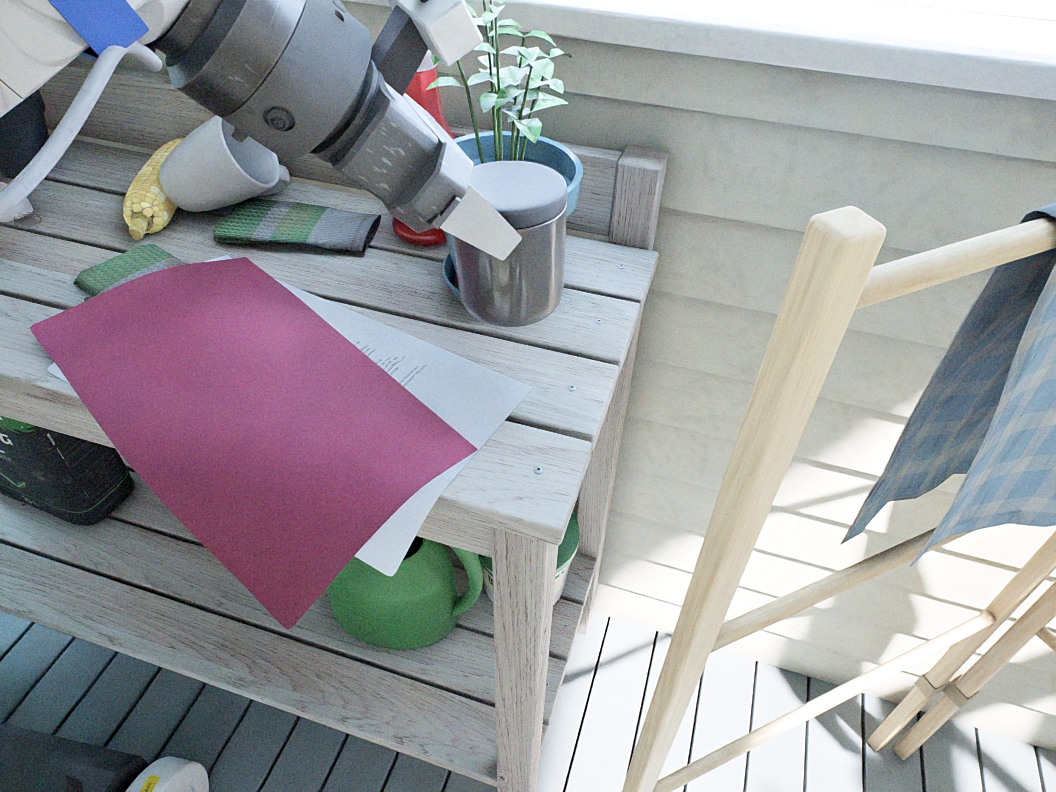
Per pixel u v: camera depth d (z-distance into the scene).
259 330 0.651
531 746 0.823
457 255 0.528
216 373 0.613
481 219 0.461
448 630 1.084
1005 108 0.645
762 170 0.749
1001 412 0.432
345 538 0.533
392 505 0.533
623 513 1.202
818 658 1.298
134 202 0.746
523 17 0.686
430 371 0.630
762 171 0.749
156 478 0.563
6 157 0.826
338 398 0.602
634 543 1.234
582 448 0.570
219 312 0.655
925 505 0.984
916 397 0.869
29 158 0.838
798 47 0.632
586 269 0.747
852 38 0.621
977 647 0.985
